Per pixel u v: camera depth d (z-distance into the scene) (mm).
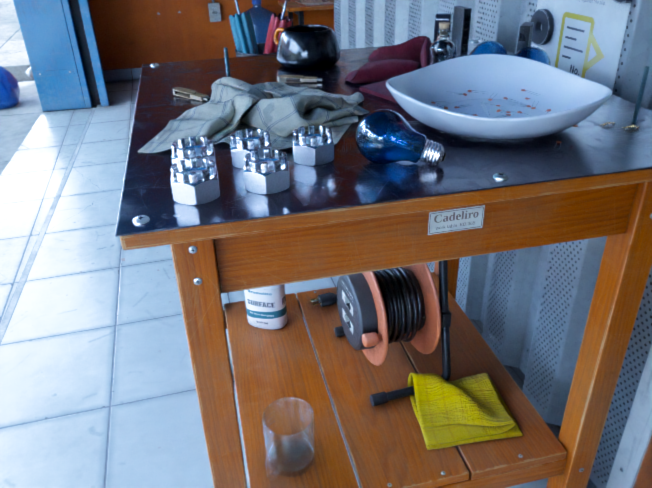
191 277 639
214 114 830
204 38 4034
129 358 1527
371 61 1010
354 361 1177
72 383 1452
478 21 1305
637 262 784
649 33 872
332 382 1127
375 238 684
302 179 638
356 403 1078
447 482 941
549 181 622
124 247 550
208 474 1209
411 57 971
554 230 740
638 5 862
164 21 3918
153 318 1674
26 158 2786
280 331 1266
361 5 2094
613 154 679
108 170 2635
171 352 1544
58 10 3203
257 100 775
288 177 610
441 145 651
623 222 761
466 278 1645
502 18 1224
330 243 673
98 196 2397
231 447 775
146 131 789
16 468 1233
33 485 1196
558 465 986
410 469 950
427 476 938
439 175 639
